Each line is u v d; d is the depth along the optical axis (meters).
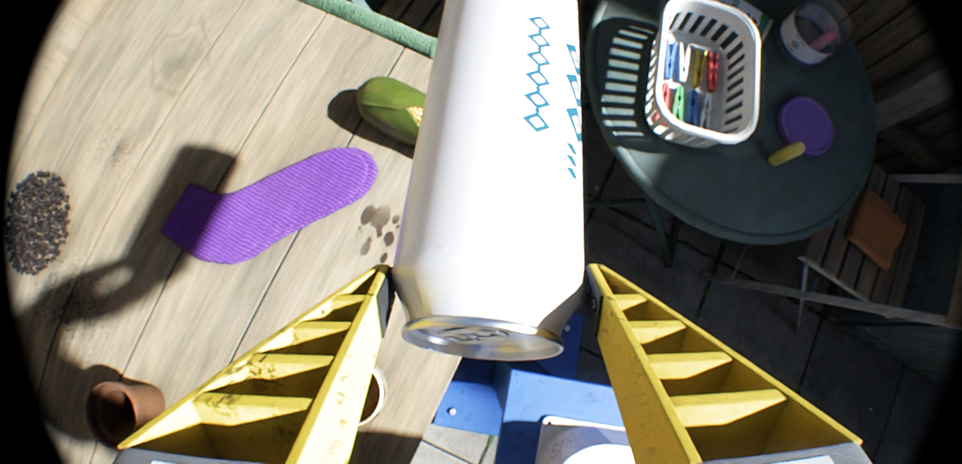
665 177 0.671
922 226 1.089
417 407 0.470
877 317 1.135
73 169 0.487
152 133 0.502
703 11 0.652
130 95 0.508
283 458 0.088
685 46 0.709
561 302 0.127
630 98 0.690
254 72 0.523
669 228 1.399
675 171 0.674
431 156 0.140
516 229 0.120
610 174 1.413
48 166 0.485
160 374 0.456
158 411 0.435
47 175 0.473
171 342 0.463
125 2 0.530
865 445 1.316
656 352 0.111
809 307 1.381
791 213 0.676
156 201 0.488
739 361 0.094
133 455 0.066
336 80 0.527
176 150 0.500
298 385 0.096
